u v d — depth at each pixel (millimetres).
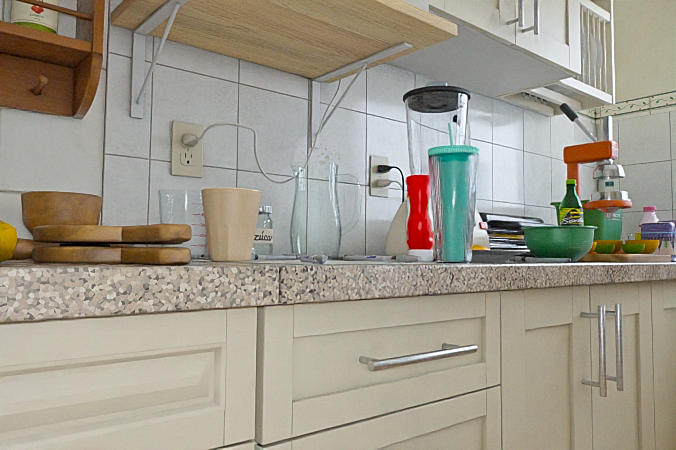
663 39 2215
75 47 904
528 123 2032
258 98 1267
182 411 524
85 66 946
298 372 619
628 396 1181
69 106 989
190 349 530
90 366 476
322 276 589
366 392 675
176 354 525
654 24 2244
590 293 1070
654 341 1266
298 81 1344
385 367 637
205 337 539
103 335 477
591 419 1051
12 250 519
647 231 1406
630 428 1181
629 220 2273
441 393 767
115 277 448
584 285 1056
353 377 672
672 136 2162
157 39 1114
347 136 1442
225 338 553
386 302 704
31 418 442
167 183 1116
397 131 1568
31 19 887
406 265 678
